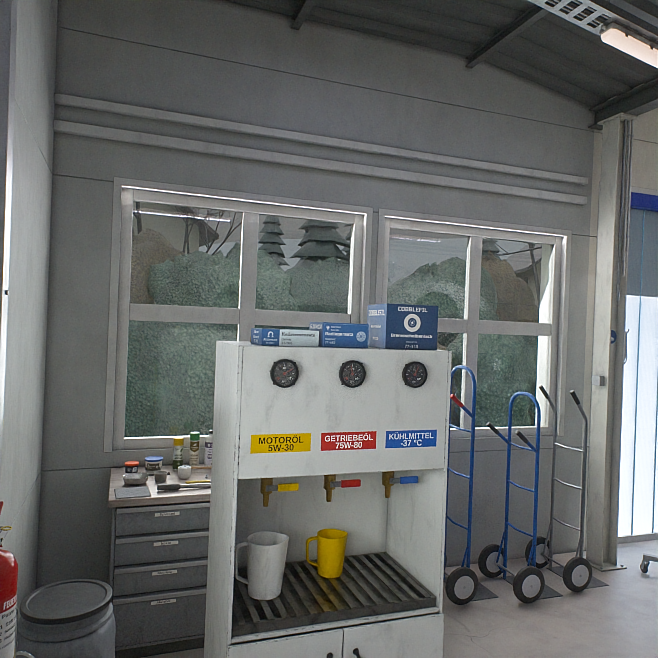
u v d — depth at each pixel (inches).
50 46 127.17
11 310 93.36
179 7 146.46
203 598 125.51
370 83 164.70
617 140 179.46
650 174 201.27
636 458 205.13
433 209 172.28
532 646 133.16
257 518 88.20
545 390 175.16
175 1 146.11
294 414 72.07
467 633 137.58
